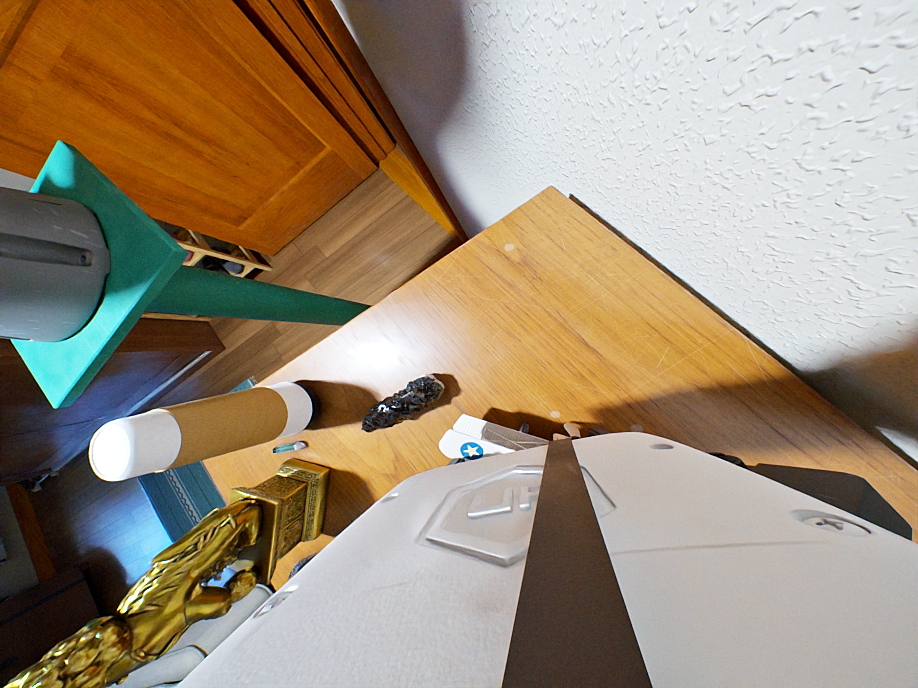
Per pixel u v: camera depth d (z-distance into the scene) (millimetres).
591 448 70
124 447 122
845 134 69
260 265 1388
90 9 567
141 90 701
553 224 172
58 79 625
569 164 165
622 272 160
